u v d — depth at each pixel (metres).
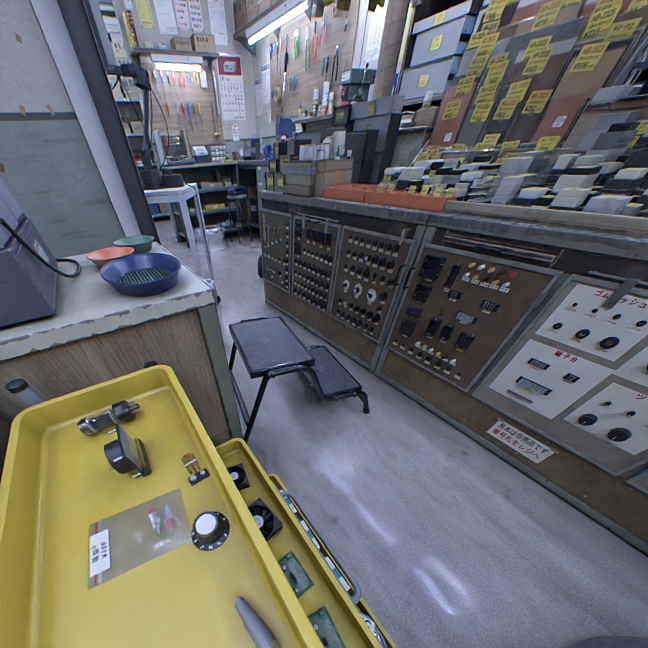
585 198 0.670
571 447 0.826
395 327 1.205
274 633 0.200
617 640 0.578
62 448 0.342
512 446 0.991
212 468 0.304
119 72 1.202
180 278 0.450
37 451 0.329
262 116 3.396
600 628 0.681
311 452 1.120
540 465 0.935
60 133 0.997
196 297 0.404
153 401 0.399
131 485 0.298
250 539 0.232
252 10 2.624
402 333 1.167
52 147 1.008
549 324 0.750
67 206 1.130
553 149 0.962
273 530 0.492
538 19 0.946
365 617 0.576
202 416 0.604
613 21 0.833
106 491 0.294
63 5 0.823
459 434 1.150
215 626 0.205
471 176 0.934
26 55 0.861
